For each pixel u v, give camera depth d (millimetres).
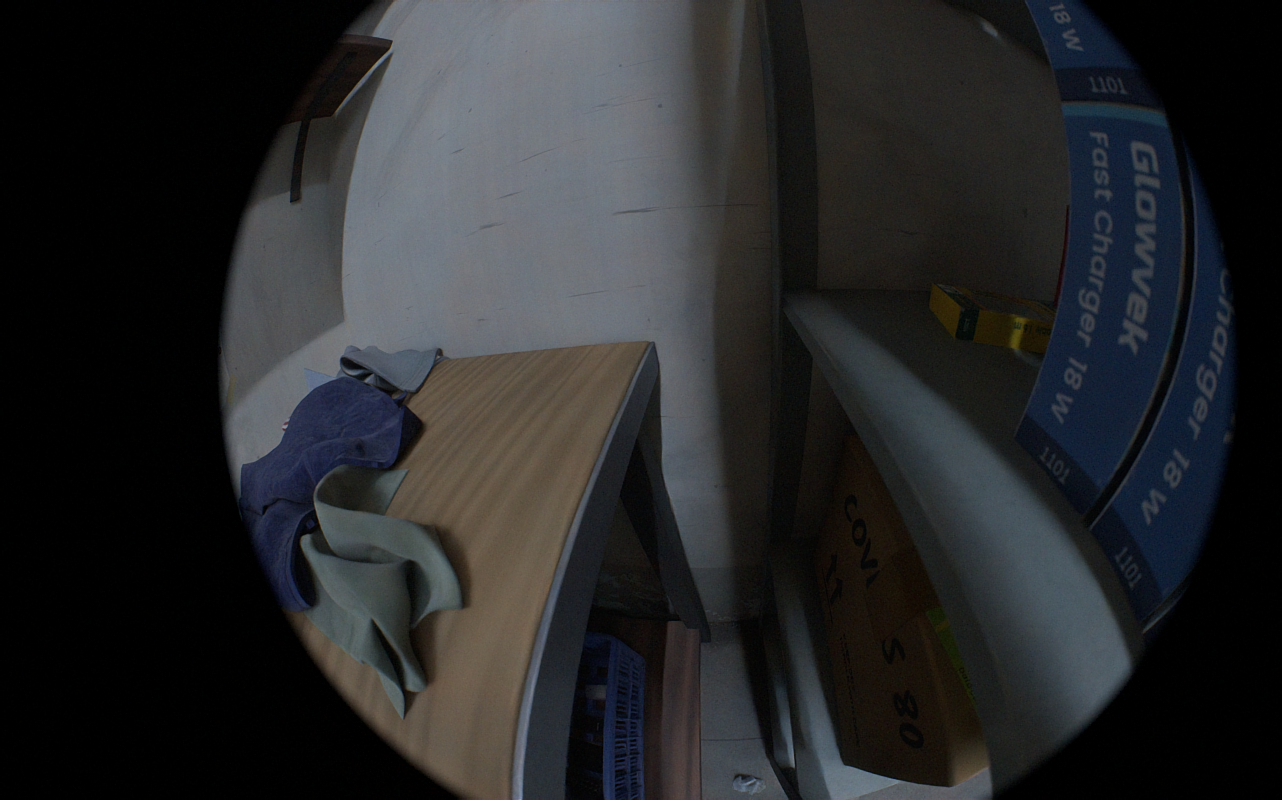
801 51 165
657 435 351
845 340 159
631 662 387
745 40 172
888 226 253
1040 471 62
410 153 173
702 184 236
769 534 369
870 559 203
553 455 145
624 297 279
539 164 215
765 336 301
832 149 222
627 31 160
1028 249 254
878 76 184
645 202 241
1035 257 257
